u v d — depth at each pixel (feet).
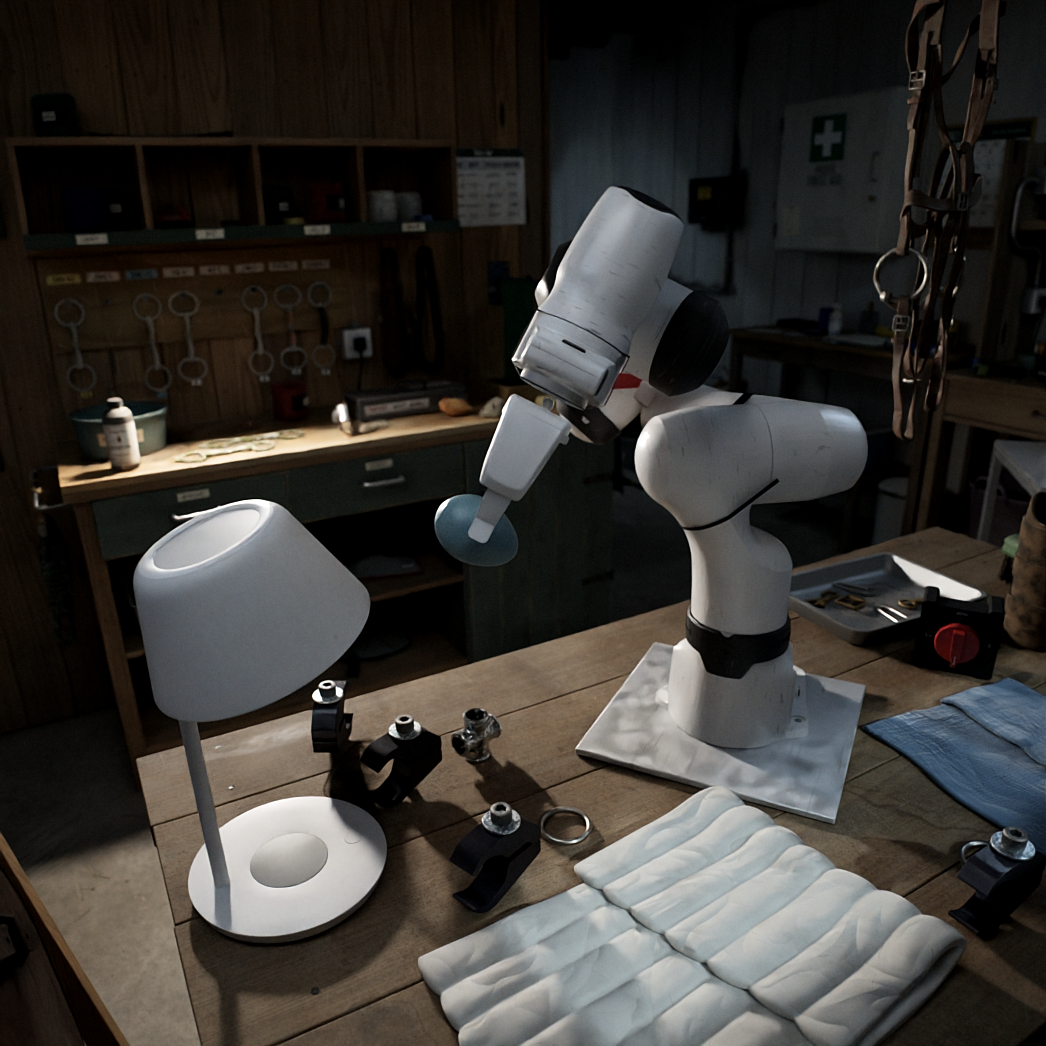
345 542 9.019
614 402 3.735
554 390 2.258
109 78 6.800
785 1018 2.016
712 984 2.131
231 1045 2.028
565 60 17.303
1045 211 9.423
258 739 3.306
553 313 2.233
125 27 6.746
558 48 17.019
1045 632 3.755
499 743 3.251
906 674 3.649
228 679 2.025
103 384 7.472
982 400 8.940
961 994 2.103
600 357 2.207
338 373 8.525
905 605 4.228
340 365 8.510
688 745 3.153
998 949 2.232
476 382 8.781
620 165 16.395
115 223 6.807
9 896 2.305
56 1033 2.255
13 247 6.820
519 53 8.454
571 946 2.261
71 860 6.286
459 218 8.655
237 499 6.743
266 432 7.499
